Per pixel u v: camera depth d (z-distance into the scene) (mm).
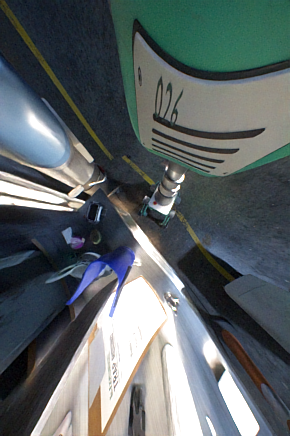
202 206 1253
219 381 342
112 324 375
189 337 354
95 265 198
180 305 360
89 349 363
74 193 747
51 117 556
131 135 1469
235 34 132
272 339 1110
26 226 344
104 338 375
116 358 367
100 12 1569
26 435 193
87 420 371
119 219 416
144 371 362
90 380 358
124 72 185
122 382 362
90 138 1528
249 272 1142
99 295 343
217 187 1257
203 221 1233
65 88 1582
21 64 1618
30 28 1622
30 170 983
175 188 543
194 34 138
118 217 418
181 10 138
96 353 364
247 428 320
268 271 1138
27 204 681
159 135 197
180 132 176
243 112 150
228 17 131
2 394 361
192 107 156
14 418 250
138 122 204
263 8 127
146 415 358
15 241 388
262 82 139
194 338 353
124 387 362
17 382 372
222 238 1186
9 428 242
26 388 295
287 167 1225
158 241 1270
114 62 1541
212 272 1159
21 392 303
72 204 1039
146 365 362
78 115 1557
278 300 892
